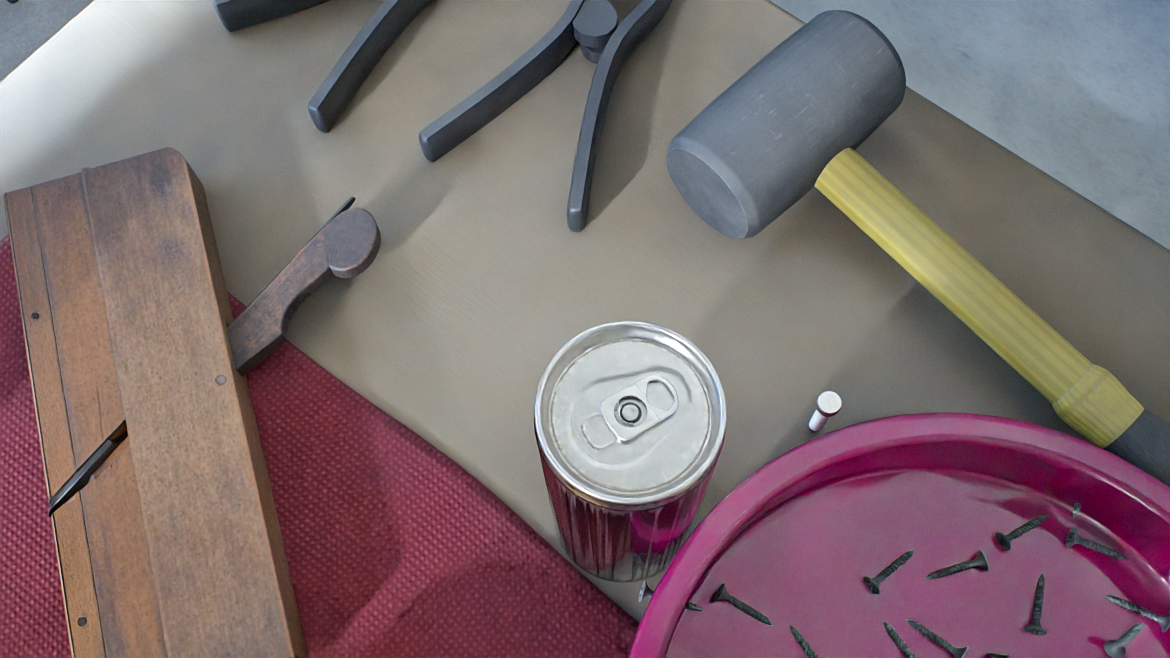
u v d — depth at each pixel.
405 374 0.497
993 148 0.532
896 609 0.437
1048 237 0.515
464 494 0.475
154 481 0.453
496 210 0.525
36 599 0.463
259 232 0.523
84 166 0.537
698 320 0.503
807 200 0.524
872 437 0.423
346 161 0.535
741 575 0.441
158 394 0.467
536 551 0.466
